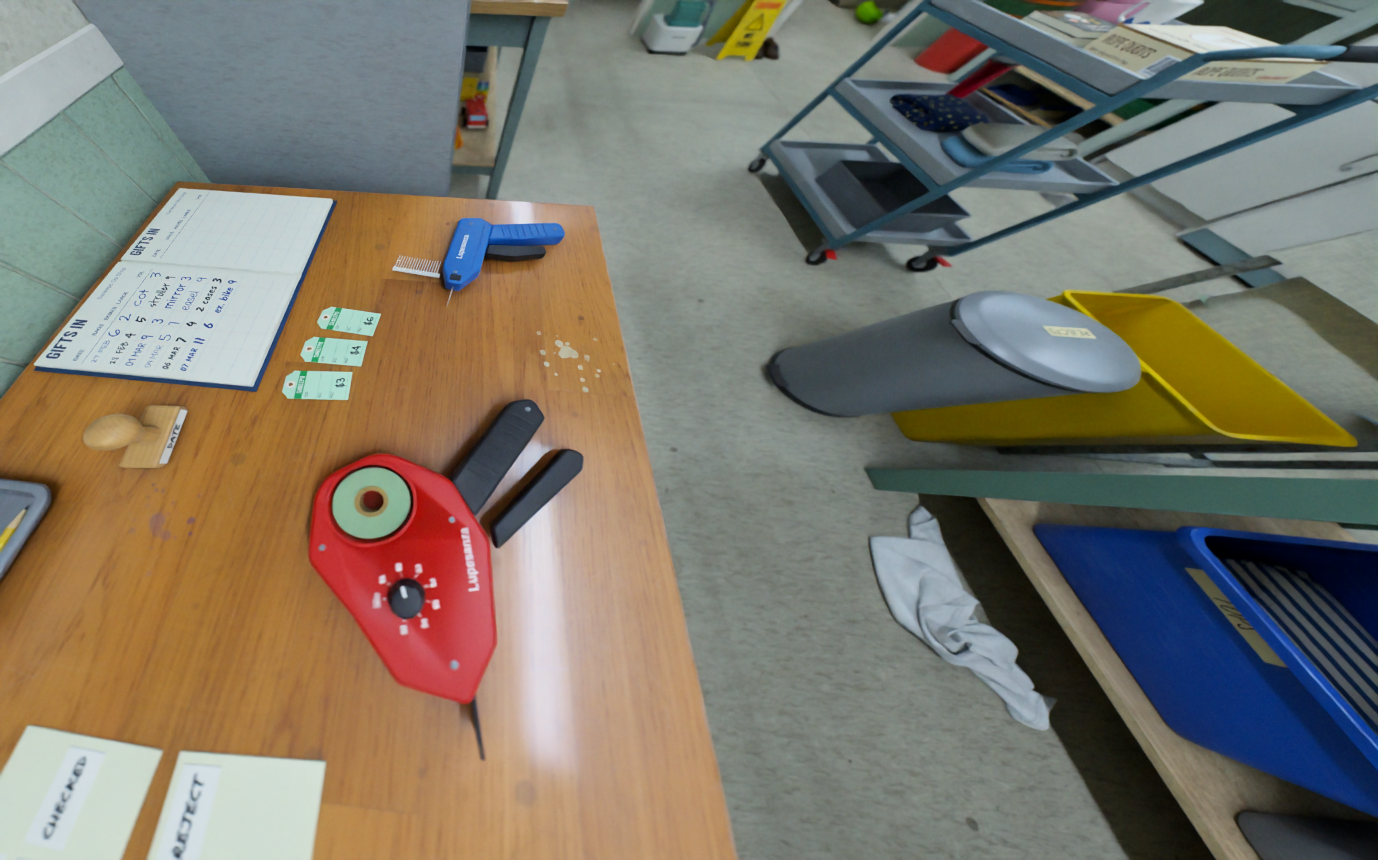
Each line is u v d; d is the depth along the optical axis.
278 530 0.291
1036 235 1.688
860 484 1.078
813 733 0.793
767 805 0.737
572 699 0.239
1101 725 0.804
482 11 1.033
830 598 0.926
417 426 0.339
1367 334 0.719
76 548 0.283
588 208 0.515
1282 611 0.692
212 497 0.304
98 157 0.433
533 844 0.206
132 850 0.204
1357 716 0.539
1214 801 0.628
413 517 0.270
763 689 0.831
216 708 0.235
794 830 0.719
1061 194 1.861
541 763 0.223
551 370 0.373
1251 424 0.773
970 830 0.721
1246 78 0.851
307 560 0.280
